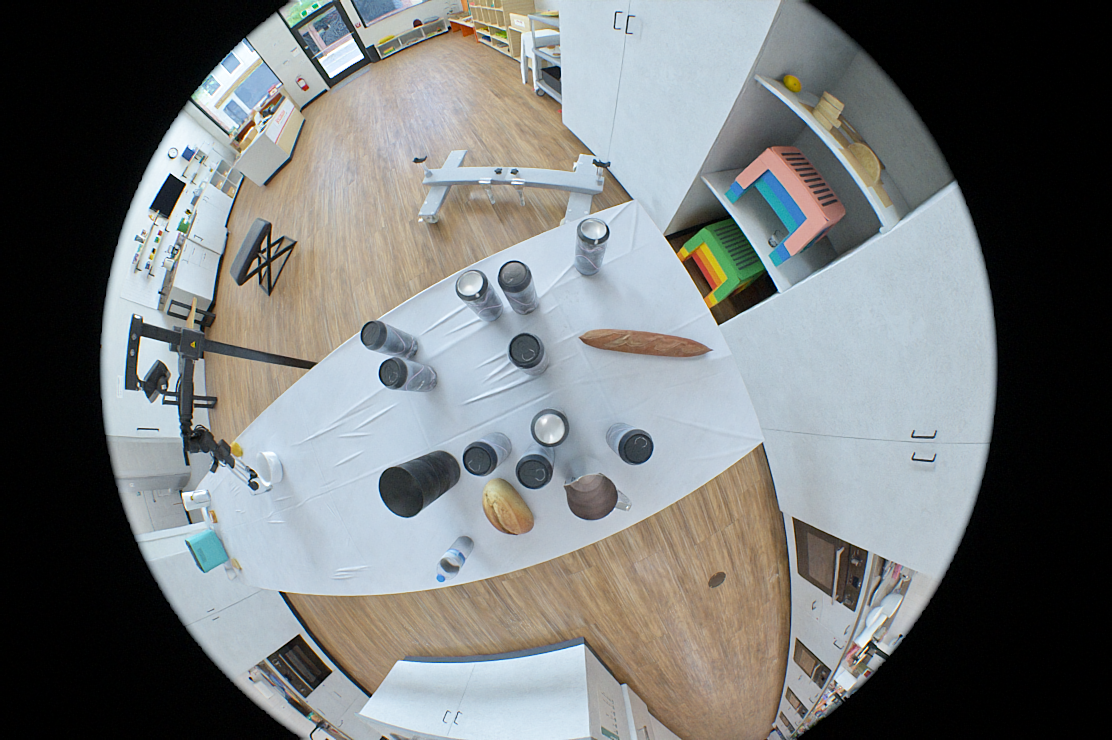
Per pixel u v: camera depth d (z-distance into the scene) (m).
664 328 0.633
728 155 0.734
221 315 1.689
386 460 0.628
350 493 0.621
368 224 1.597
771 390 1.009
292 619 1.063
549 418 0.463
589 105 1.114
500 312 0.624
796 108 0.286
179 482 1.239
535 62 1.323
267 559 0.595
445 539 0.596
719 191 0.826
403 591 0.576
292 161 1.930
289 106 1.569
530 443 0.617
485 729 0.464
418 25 1.861
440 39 2.233
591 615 1.209
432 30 2.199
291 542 0.605
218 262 1.756
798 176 0.483
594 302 0.649
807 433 0.823
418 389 0.571
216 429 1.516
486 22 1.464
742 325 1.061
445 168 1.384
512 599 1.248
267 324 1.576
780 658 0.909
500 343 0.648
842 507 0.606
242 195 2.053
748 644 1.033
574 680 0.795
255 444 0.659
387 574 0.585
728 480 1.273
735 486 1.265
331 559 0.595
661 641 1.136
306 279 1.586
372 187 1.653
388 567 0.589
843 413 0.594
